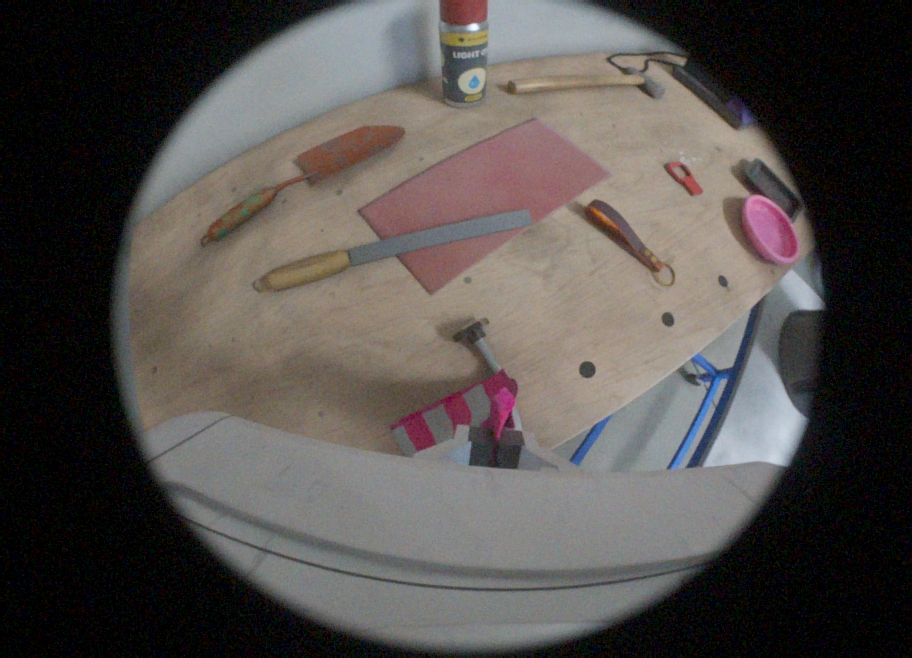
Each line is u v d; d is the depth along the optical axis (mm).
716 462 390
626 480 72
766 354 441
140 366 309
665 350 320
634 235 344
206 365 313
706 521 51
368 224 365
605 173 389
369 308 334
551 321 330
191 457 55
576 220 367
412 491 64
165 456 52
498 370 305
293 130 427
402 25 344
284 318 330
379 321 330
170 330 325
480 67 359
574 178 384
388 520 53
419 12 332
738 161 421
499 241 356
